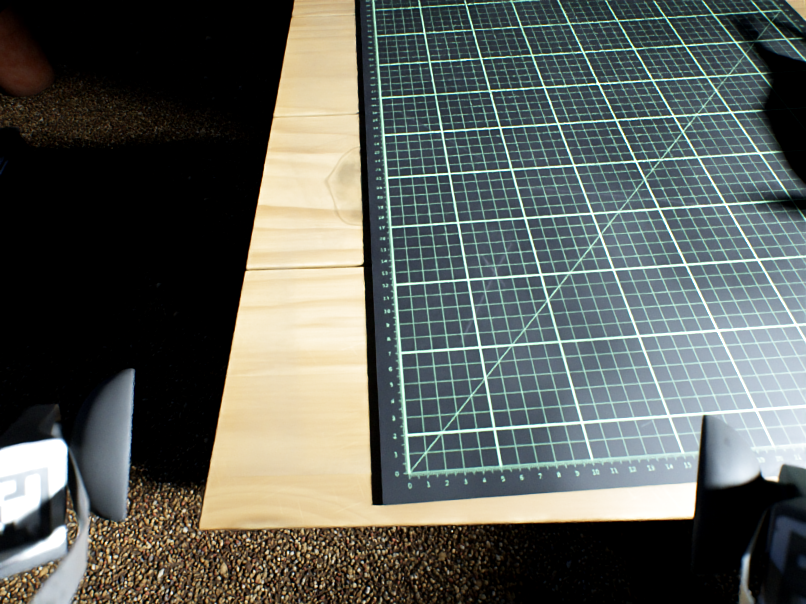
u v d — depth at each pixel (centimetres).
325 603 83.2
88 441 9.9
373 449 23.6
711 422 10.6
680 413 23.8
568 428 23.6
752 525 9.4
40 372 108.0
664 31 42.0
